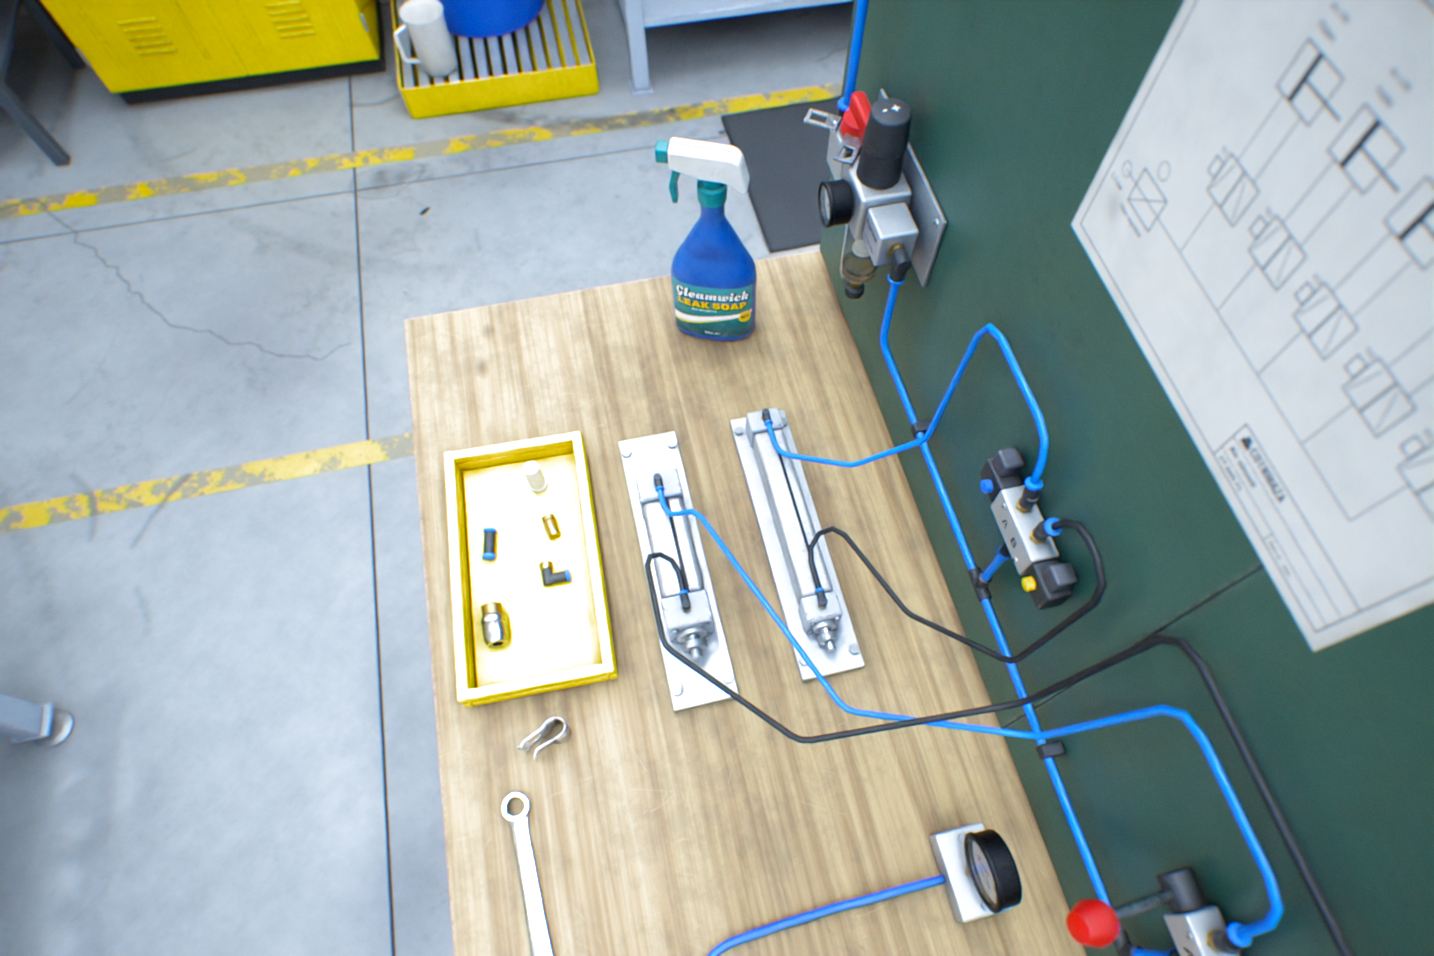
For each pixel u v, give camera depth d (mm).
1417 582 326
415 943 1483
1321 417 354
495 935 729
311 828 1565
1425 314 300
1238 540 420
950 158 648
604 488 932
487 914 736
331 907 1505
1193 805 509
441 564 886
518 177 2349
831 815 781
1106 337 495
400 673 1702
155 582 1778
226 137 2394
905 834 774
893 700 831
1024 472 637
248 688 1681
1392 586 337
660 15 2335
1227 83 366
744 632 860
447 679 830
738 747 807
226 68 2386
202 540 1825
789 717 821
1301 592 386
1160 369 452
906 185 721
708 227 872
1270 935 462
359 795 1593
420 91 2371
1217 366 408
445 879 1531
